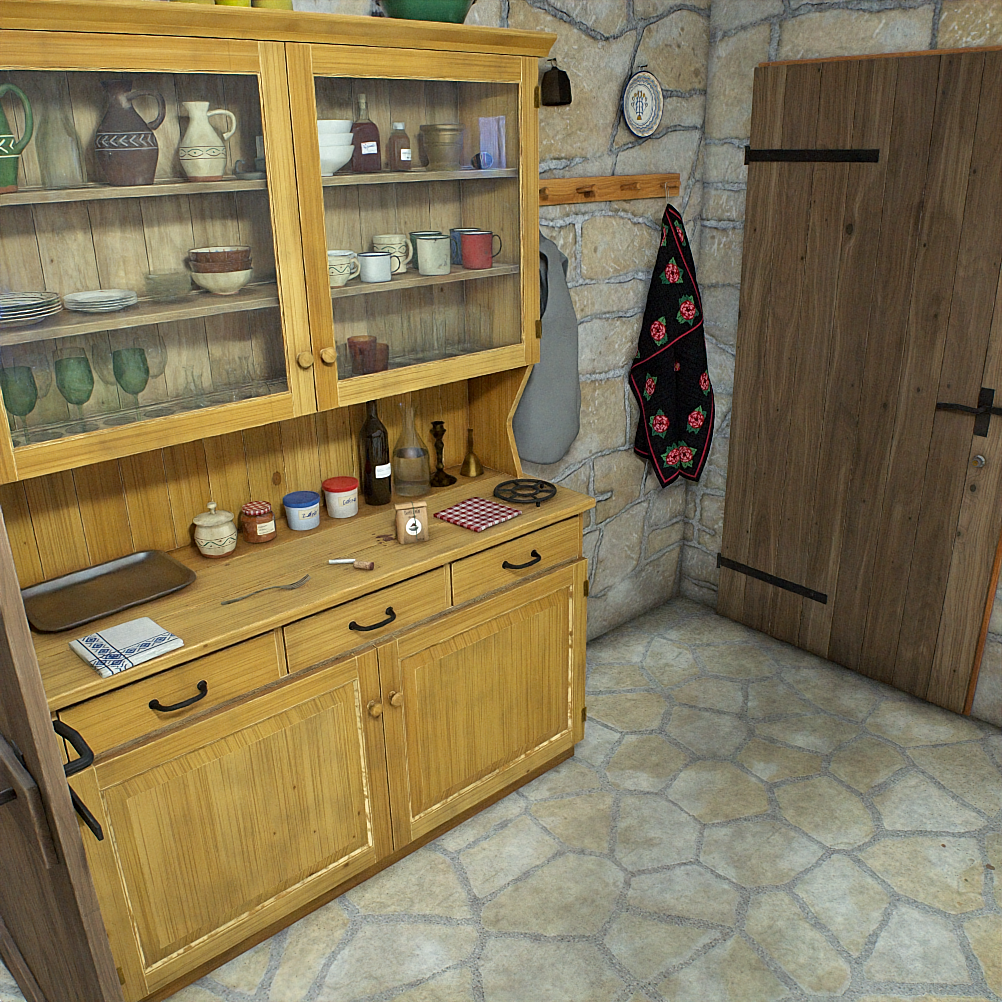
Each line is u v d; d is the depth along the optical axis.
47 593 1.946
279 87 1.744
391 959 2.072
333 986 2.004
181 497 2.137
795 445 3.110
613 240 2.937
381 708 2.081
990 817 2.461
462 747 2.354
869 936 2.099
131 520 2.069
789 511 3.197
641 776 2.671
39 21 1.437
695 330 3.079
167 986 1.967
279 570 2.042
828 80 2.692
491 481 2.560
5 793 1.079
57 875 1.129
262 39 1.695
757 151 2.928
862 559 3.025
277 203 1.805
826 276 2.864
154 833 1.799
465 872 2.326
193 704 1.800
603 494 3.245
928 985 1.965
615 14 2.690
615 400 3.150
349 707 2.065
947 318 2.613
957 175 2.488
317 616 1.950
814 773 2.663
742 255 3.075
